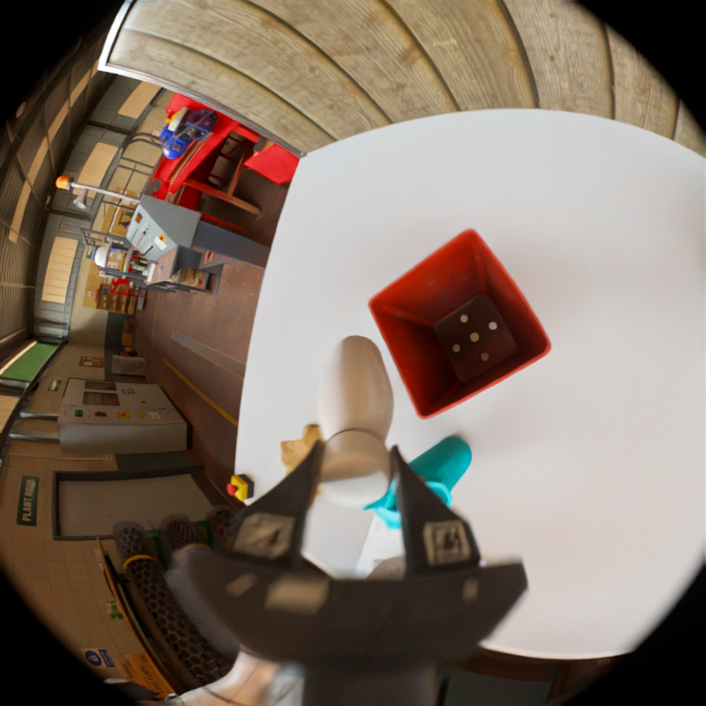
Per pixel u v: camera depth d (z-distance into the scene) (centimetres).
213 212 362.2
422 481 12.9
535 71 22.8
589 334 32.3
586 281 32.7
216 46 27.1
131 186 673.2
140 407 301.9
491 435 41.4
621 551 18.9
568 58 13.4
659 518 15.1
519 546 33.6
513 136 39.4
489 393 42.7
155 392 381.1
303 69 40.4
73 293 601.0
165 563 111.5
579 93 21.1
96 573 70.1
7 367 213.8
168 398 388.3
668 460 17.8
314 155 79.4
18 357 284.6
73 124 285.4
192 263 267.6
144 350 591.5
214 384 281.2
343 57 35.7
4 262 198.5
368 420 17.9
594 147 27.2
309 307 71.1
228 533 155.3
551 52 14.7
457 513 10.4
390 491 27.6
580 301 33.5
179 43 21.3
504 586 5.7
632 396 25.9
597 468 28.2
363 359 26.0
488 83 33.4
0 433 79.1
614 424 27.6
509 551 34.5
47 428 177.8
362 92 48.2
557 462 33.3
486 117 43.0
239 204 233.3
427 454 35.4
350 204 66.2
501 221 42.7
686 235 15.3
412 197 55.0
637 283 25.8
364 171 64.5
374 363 26.0
